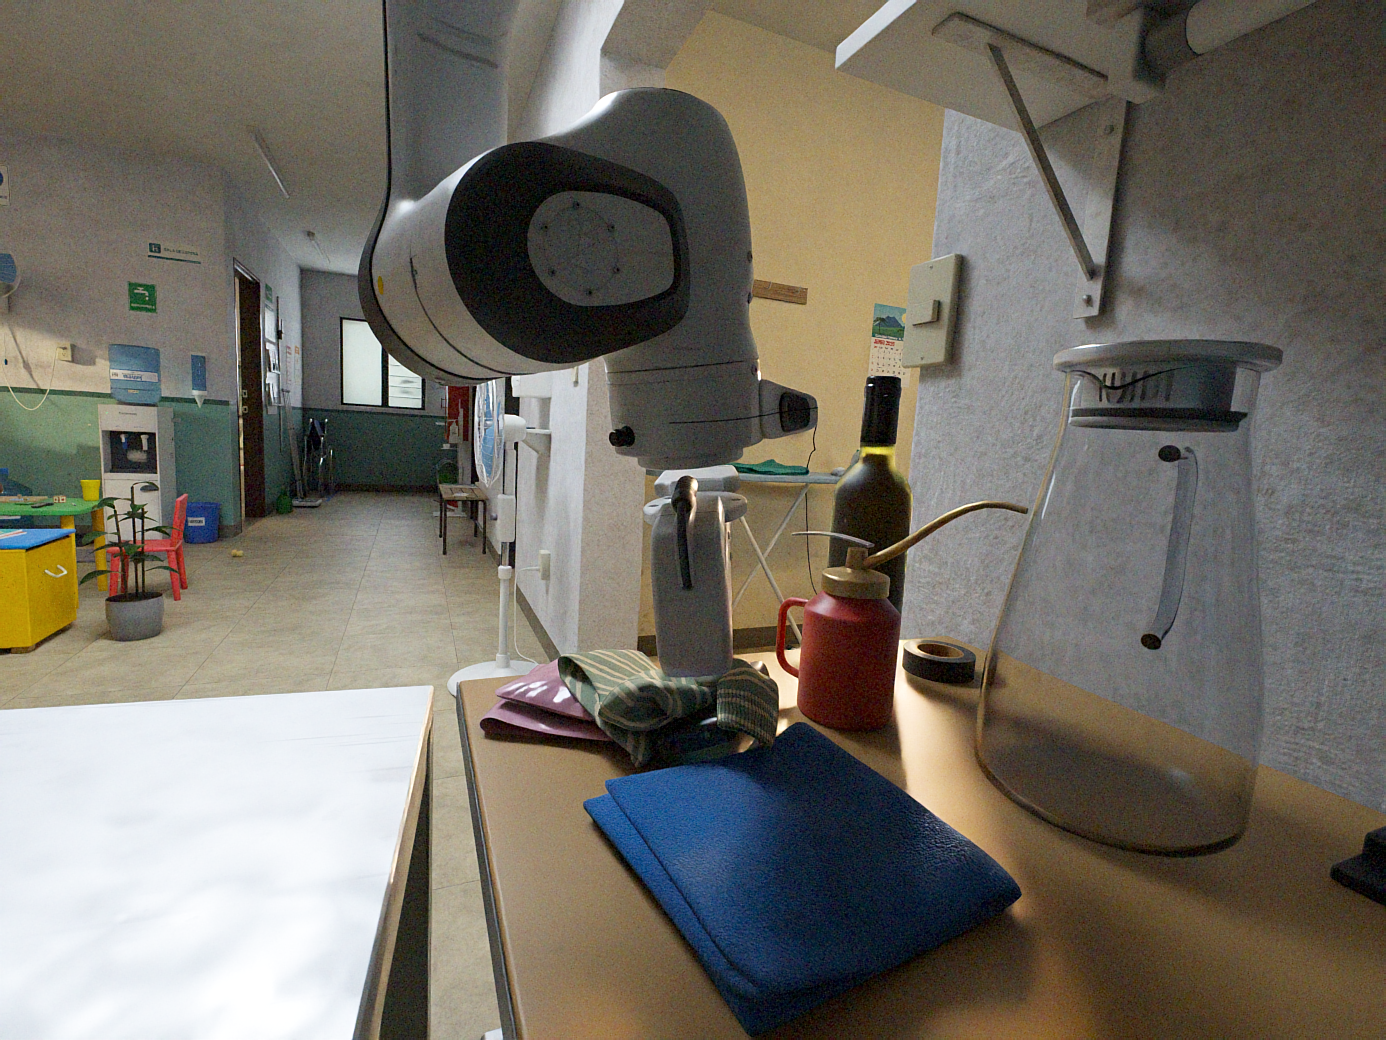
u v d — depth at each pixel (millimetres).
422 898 386
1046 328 600
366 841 248
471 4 327
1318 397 419
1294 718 430
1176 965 259
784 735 395
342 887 223
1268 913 292
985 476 663
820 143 2885
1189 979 252
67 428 4485
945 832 306
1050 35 469
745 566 3030
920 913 265
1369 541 397
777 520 3066
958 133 697
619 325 283
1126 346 323
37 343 4363
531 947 248
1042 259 604
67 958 188
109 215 4420
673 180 305
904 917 261
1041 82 529
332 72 3260
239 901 214
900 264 3145
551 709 417
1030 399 616
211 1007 175
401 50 323
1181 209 495
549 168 255
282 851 239
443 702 2300
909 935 254
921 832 308
